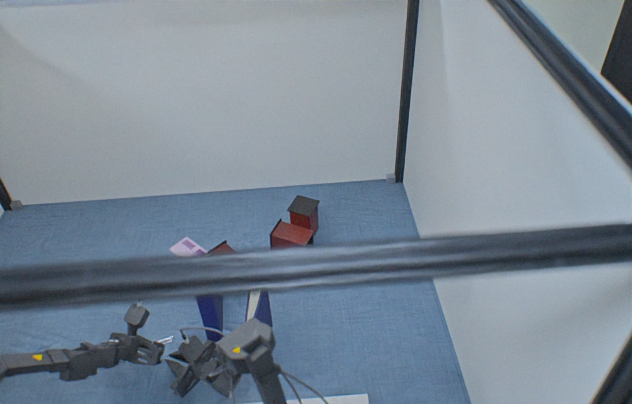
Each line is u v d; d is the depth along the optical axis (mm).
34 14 1569
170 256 483
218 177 1996
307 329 1543
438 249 486
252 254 481
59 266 479
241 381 1426
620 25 1266
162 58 1681
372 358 1463
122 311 1619
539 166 880
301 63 1723
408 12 1612
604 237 479
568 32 1506
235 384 1215
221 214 1936
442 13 1365
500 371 1129
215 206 1970
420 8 1584
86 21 1591
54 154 1884
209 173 1981
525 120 921
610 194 685
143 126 1834
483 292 1201
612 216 684
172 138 1873
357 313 1579
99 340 1543
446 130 1403
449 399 1364
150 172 1961
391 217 1887
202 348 1278
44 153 1879
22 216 1970
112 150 1889
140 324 1312
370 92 1807
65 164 1914
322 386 1405
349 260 471
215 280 468
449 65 1337
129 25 1607
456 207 1362
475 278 1251
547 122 842
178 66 1702
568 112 776
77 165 1921
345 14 1629
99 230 1897
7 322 1605
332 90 1792
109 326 1579
